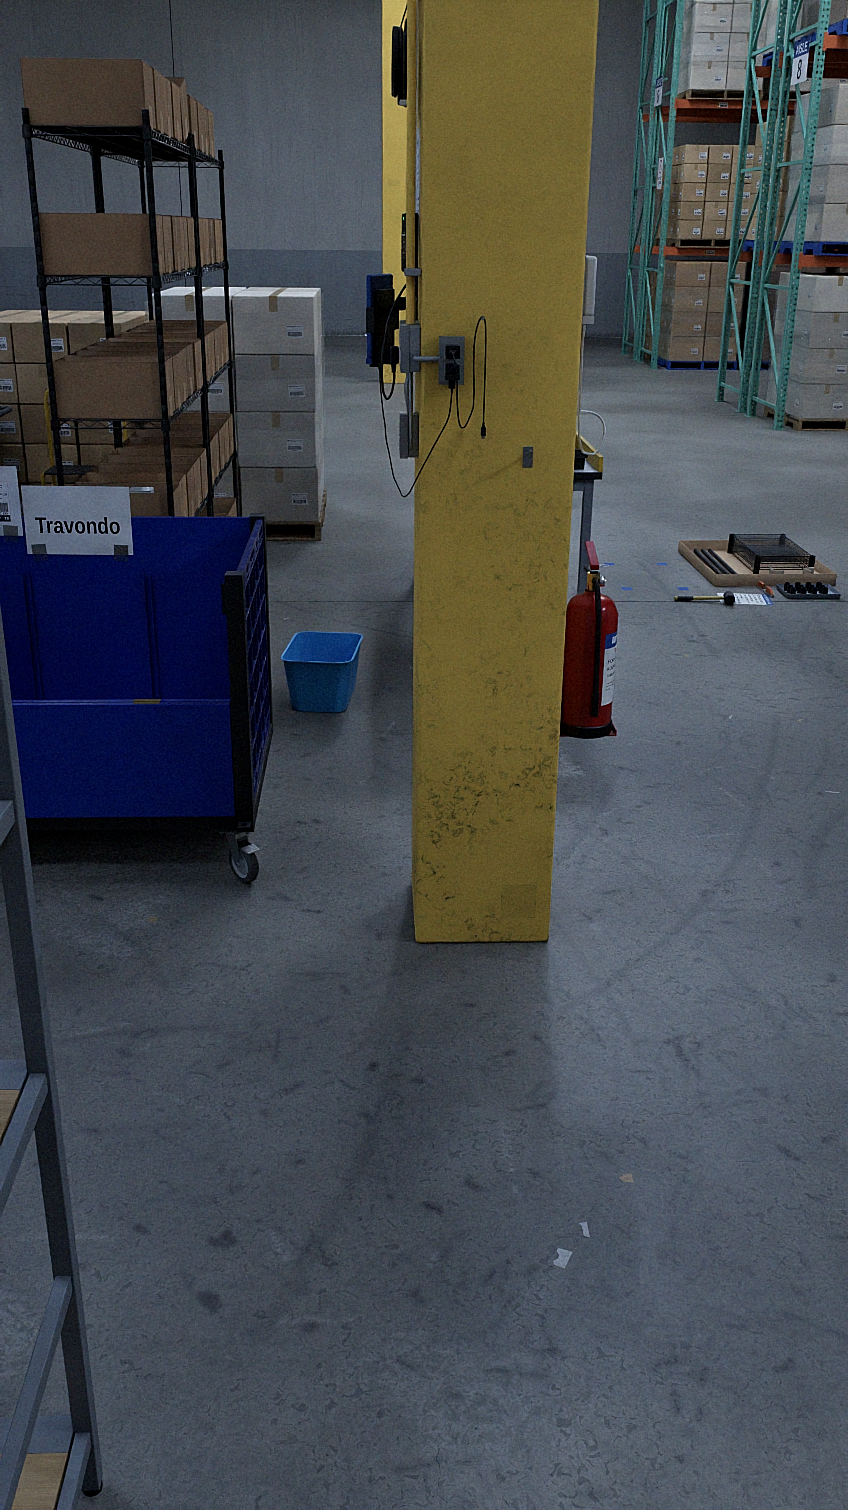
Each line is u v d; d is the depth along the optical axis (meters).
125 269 4.747
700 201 17.905
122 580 4.345
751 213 13.906
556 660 3.274
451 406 3.025
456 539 3.146
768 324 13.326
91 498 4.237
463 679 3.283
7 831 1.534
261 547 4.247
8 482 4.207
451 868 3.487
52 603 4.366
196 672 4.479
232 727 3.698
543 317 2.958
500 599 3.207
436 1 2.710
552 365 2.999
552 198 2.863
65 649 4.429
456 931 3.562
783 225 12.825
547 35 2.741
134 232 4.701
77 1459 1.912
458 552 3.158
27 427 7.880
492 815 3.432
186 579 4.353
